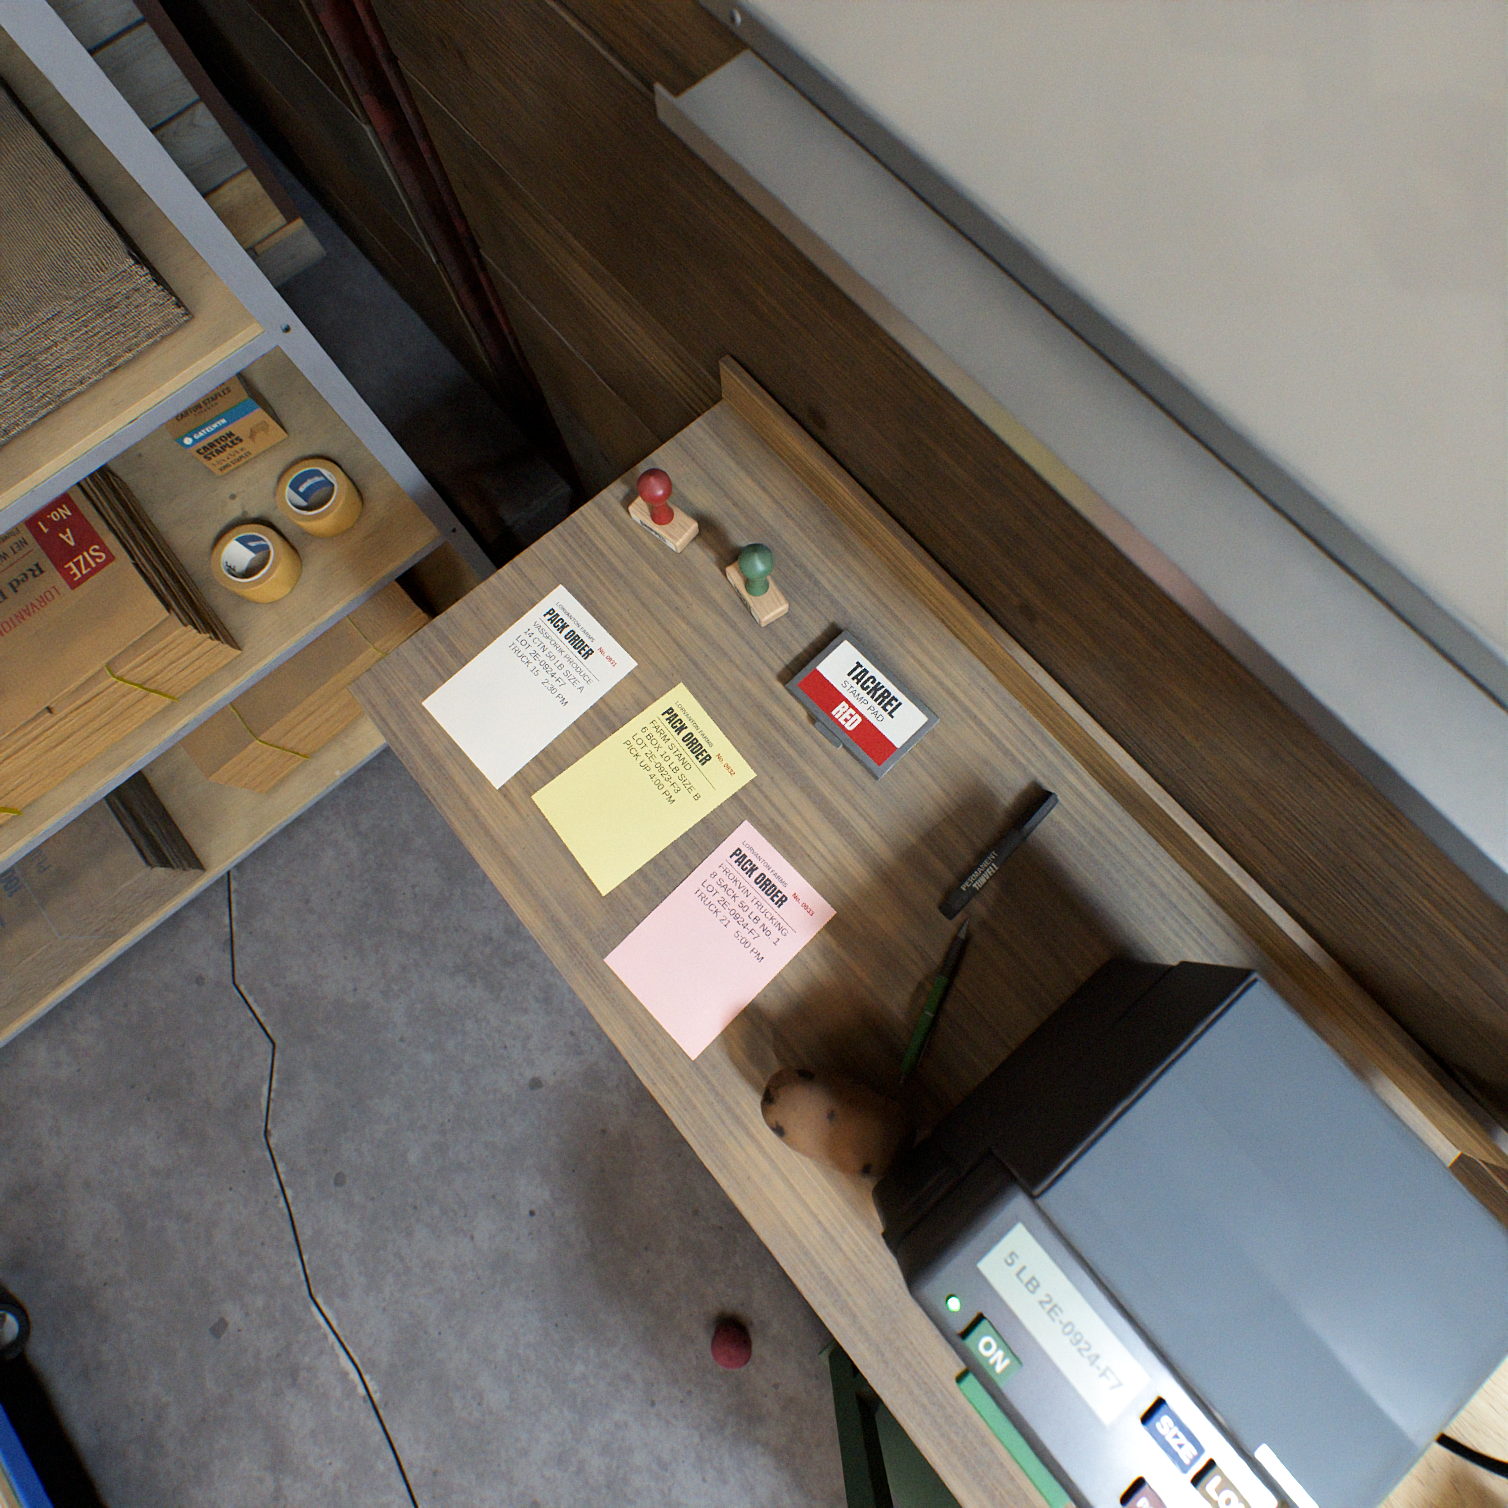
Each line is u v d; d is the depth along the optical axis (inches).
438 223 49.14
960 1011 22.53
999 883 23.33
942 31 11.51
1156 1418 15.01
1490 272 8.33
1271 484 12.00
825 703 24.20
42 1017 61.63
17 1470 48.71
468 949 61.83
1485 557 10.33
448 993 61.09
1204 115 9.50
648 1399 54.38
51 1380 55.72
